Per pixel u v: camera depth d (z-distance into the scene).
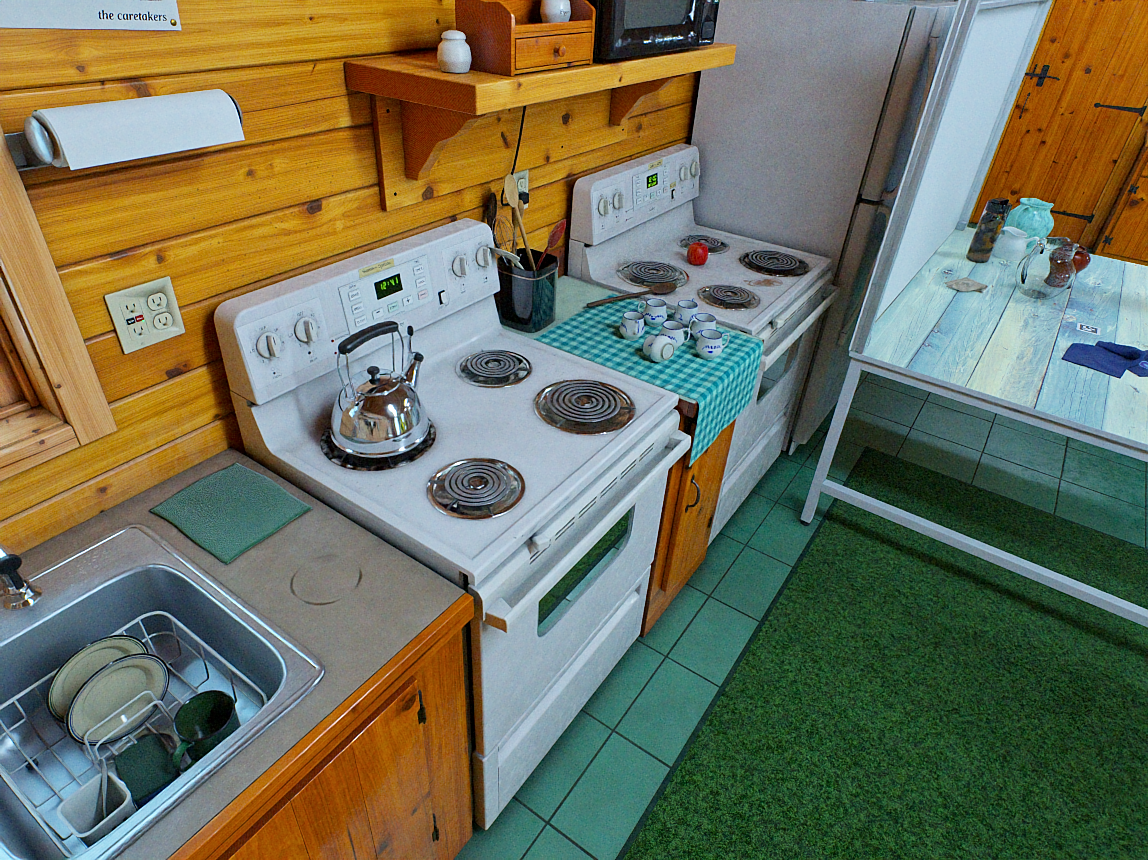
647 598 2.140
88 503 1.307
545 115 1.963
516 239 1.970
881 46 2.211
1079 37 5.170
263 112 1.312
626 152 2.430
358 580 1.223
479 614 1.254
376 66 1.367
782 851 1.719
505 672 1.437
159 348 1.312
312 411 1.524
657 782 1.853
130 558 1.235
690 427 1.844
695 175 2.684
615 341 1.961
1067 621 2.376
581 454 1.506
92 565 1.218
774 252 2.560
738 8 2.400
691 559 2.298
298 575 1.226
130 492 1.369
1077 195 5.587
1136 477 3.093
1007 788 1.879
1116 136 5.295
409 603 1.187
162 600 1.262
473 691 1.406
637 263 2.406
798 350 2.606
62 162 0.988
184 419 1.407
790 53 2.369
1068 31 5.190
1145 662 2.249
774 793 1.837
